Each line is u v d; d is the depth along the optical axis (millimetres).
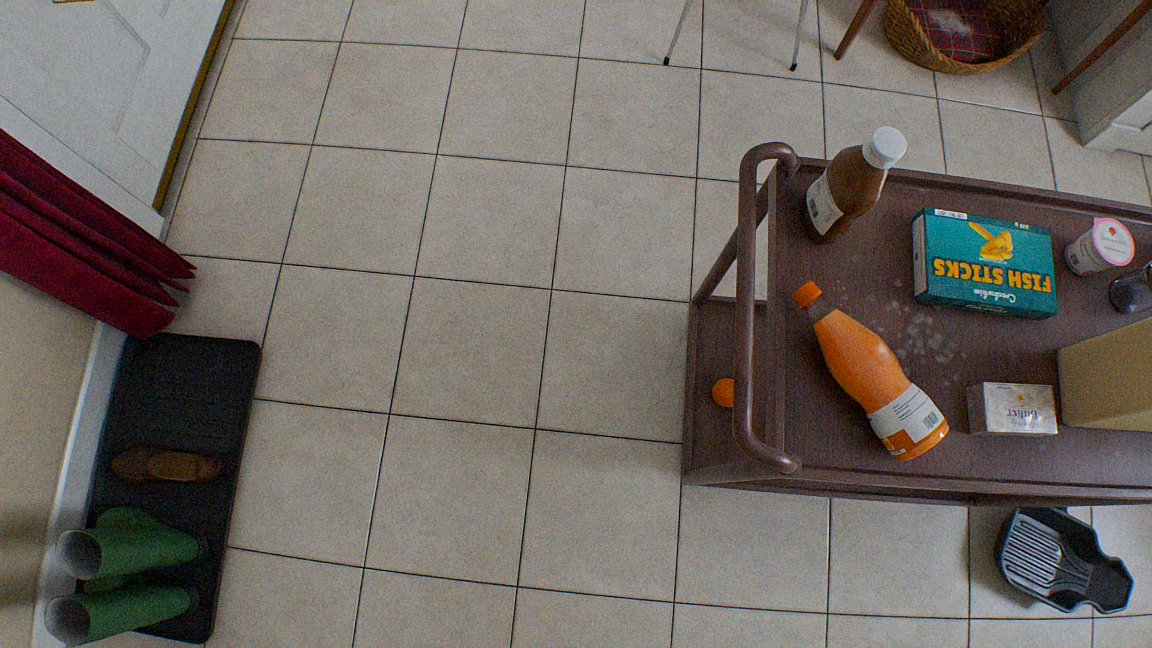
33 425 1236
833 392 761
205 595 1349
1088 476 730
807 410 754
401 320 1541
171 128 1623
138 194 1525
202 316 1541
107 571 1036
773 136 1692
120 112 1432
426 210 1626
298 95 1724
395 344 1524
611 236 1607
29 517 1227
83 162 1298
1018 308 758
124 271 1305
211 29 1734
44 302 1248
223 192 1639
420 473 1439
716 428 1346
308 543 1392
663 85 1735
